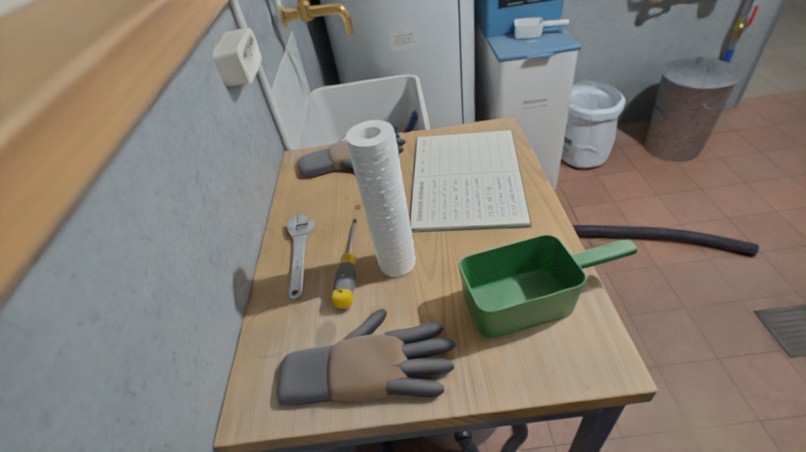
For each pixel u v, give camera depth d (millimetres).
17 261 77
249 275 706
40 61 104
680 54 2117
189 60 605
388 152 520
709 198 1885
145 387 421
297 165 942
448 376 546
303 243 745
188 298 518
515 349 561
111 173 416
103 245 393
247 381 578
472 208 756
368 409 529
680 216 1831
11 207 78
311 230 765
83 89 99
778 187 1879
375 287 666
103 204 400
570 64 1612
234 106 743
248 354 608
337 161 891
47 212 85
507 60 1581
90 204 384
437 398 527
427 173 846
